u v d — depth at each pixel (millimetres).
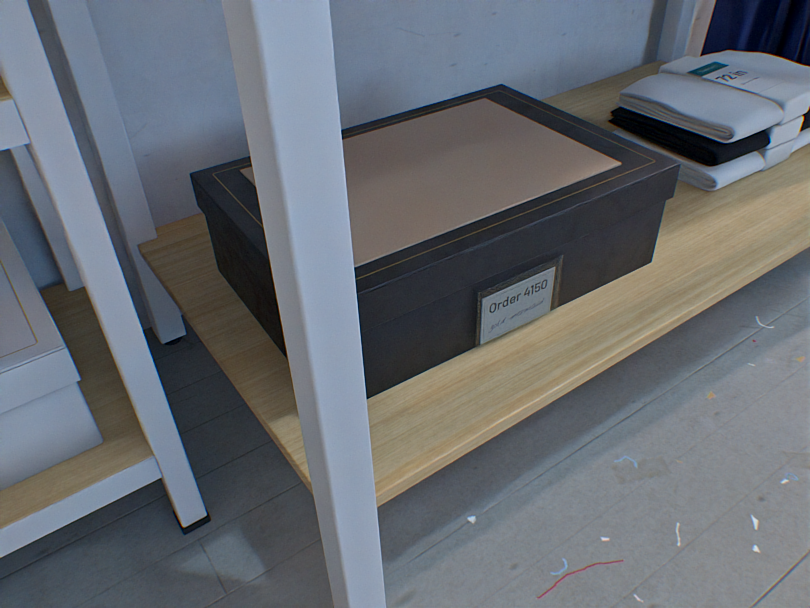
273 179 364
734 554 744
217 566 754
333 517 541
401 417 665
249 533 785
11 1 442
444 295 662
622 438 878
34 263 934
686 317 787
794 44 1378
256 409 682
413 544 767
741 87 1020
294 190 364
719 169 987
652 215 802
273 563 754
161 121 939
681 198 981
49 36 812
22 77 466
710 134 971
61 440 685
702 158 990
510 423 669
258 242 668
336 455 500
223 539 780
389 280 611
